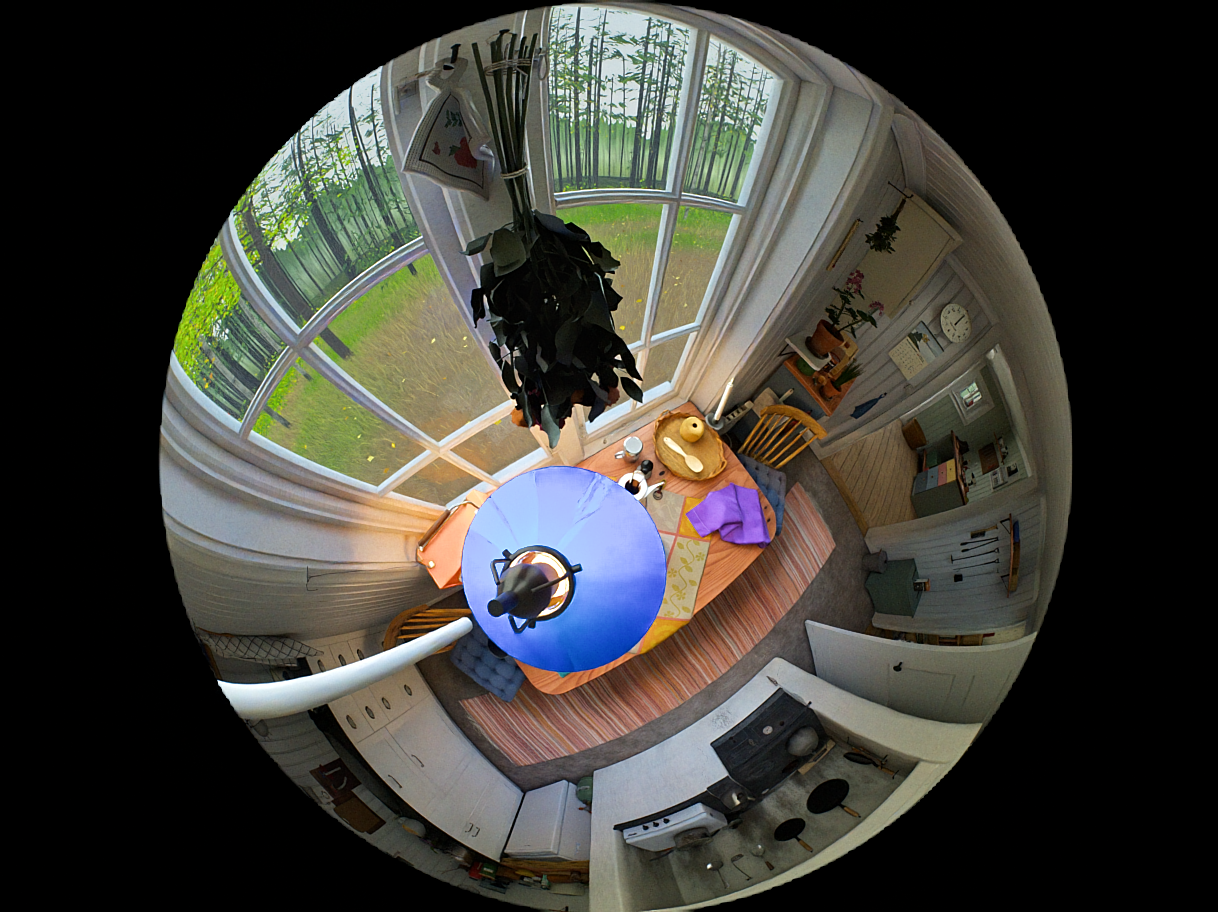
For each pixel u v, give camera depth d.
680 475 0.768
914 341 0.551
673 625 0.605
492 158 0.065
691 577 0.671
